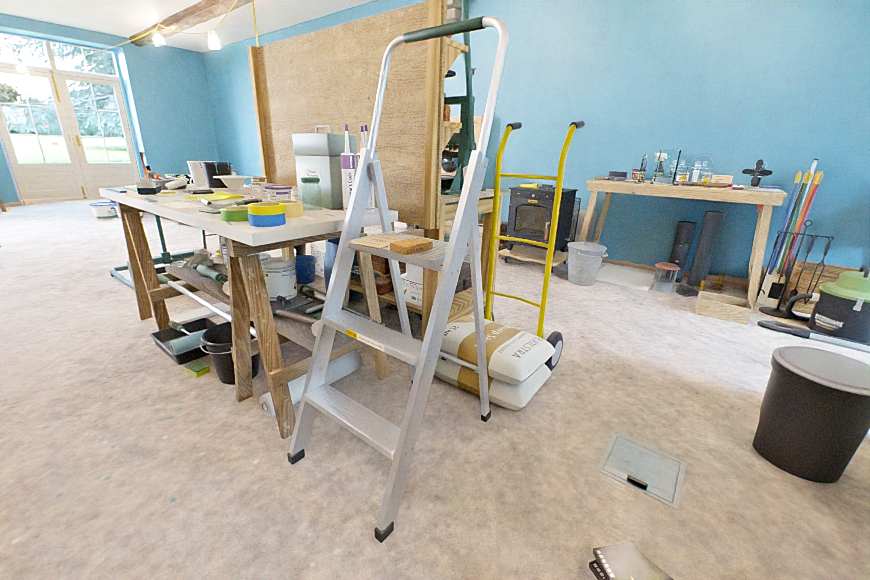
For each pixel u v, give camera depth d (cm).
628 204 341.6
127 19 549.7
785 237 266.6
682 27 288.9
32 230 435.1
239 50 659.8
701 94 291.6
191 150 759.3
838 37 242.6
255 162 716.6
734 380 177.9
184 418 143.3
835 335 220.6
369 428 106.6
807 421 118.7
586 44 331.3
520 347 152.8
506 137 163.6
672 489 118.2
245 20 541.3
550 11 342.5
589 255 288.6
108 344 194.2
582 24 329.5
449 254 96.3
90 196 680.0
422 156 153.5
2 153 565.4
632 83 317.5
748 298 256.3
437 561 95.8
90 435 133.6
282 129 207.9
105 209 504.0
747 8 264.8
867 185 250.4
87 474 117.9
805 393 117.8
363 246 113.5
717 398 164.2
